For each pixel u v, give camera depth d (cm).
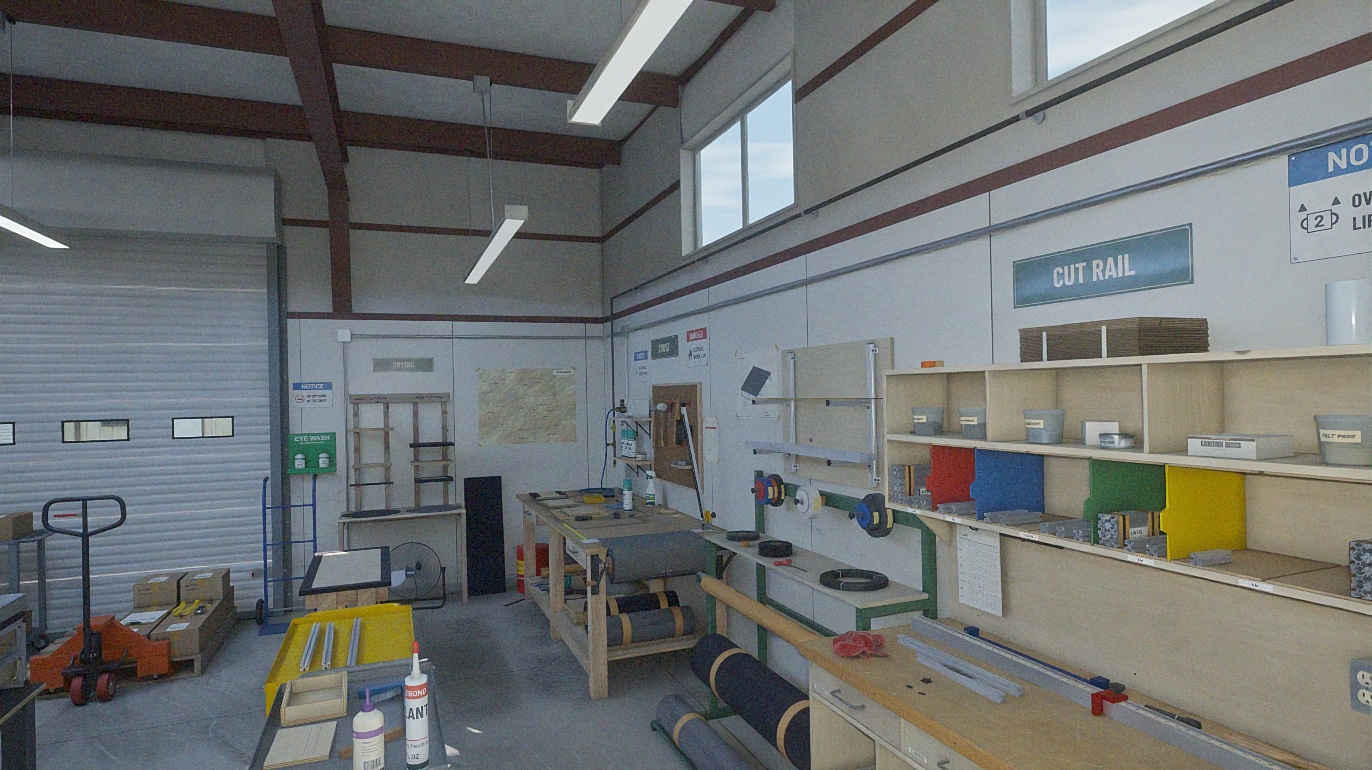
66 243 439.1
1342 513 162.5
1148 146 203.9
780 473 399.8
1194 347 185.3
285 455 619.2
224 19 424.4
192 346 592.8
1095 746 177.9
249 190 575.1
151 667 461.8
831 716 257.0
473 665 487.7
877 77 316.0
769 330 408.4
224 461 598.6
